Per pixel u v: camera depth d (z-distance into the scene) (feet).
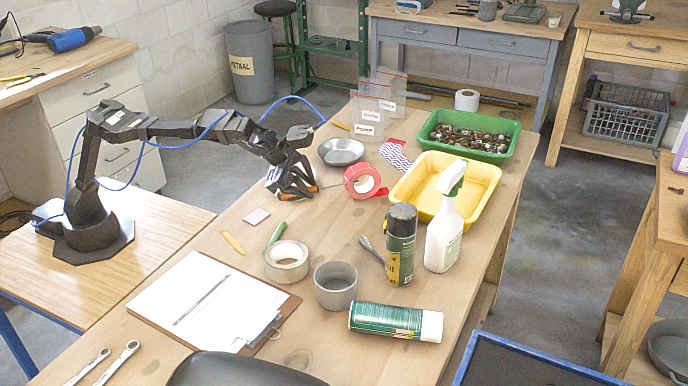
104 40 8.005
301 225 4.461
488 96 11.414
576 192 9.476
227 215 4.599
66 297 4.006
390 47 12.674
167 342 3.462
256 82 12.416
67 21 8.940
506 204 4.648
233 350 3.381
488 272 6.756
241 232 4.399
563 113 9.460
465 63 11.996
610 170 10.053
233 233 4.391
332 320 3.589
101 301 3.963
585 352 6.602
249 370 2.850
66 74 6.979
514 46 9.497
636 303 4.837
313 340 3.451
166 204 4.986
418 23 10.123
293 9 12.621
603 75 10.741
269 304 3.704
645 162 9.248
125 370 3.288
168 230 4.658
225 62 12.964
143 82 10.786
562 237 8.451
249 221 4.490
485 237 4.280
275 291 3.808
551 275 7.743
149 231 4.651
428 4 10.250
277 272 3.824
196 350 3.392
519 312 7.167
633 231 8.538
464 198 4.719
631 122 10.341
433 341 3.344
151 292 3.825
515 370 2.806
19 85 6.616
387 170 5.151
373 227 4.418
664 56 8.232
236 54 12.014
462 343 6.046
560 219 8.837
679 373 5.394
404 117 6.089
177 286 3.870
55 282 4.143
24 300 4.017
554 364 2.828
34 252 4.448
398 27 10.362
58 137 7.239
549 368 2.812
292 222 4.497
